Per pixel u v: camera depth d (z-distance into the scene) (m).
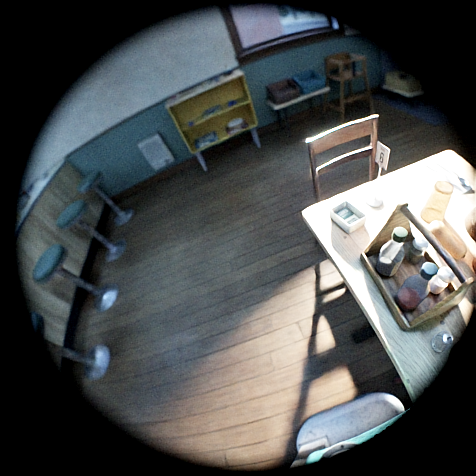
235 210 2.075
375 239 0.533
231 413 1.037
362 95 2.289
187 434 1.012
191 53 2.010
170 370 1.281
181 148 2.749
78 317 1.817
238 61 2.173
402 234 0.417
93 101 2.046
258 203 2.035
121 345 1.500
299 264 1.490
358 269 0.586
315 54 2.282
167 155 2.693
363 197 0.742
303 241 1.601
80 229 2.290
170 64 2.033
